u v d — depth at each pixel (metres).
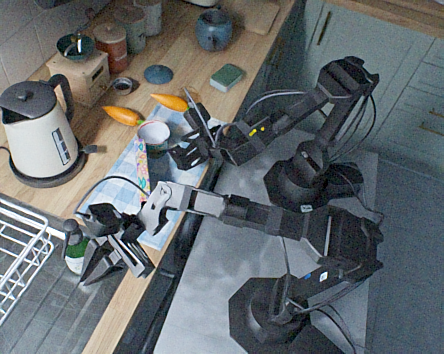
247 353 0.972
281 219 0.687
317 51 2.041
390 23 1.818
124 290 0.915
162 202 0.686
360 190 1.307
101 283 0.915
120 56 1.275
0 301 0.872
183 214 1.047
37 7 1.180
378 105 2.146
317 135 1.114
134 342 1.191
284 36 2.024
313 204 1.241
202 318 1.010
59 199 1.027
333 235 0.684
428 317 1.945
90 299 0.894
